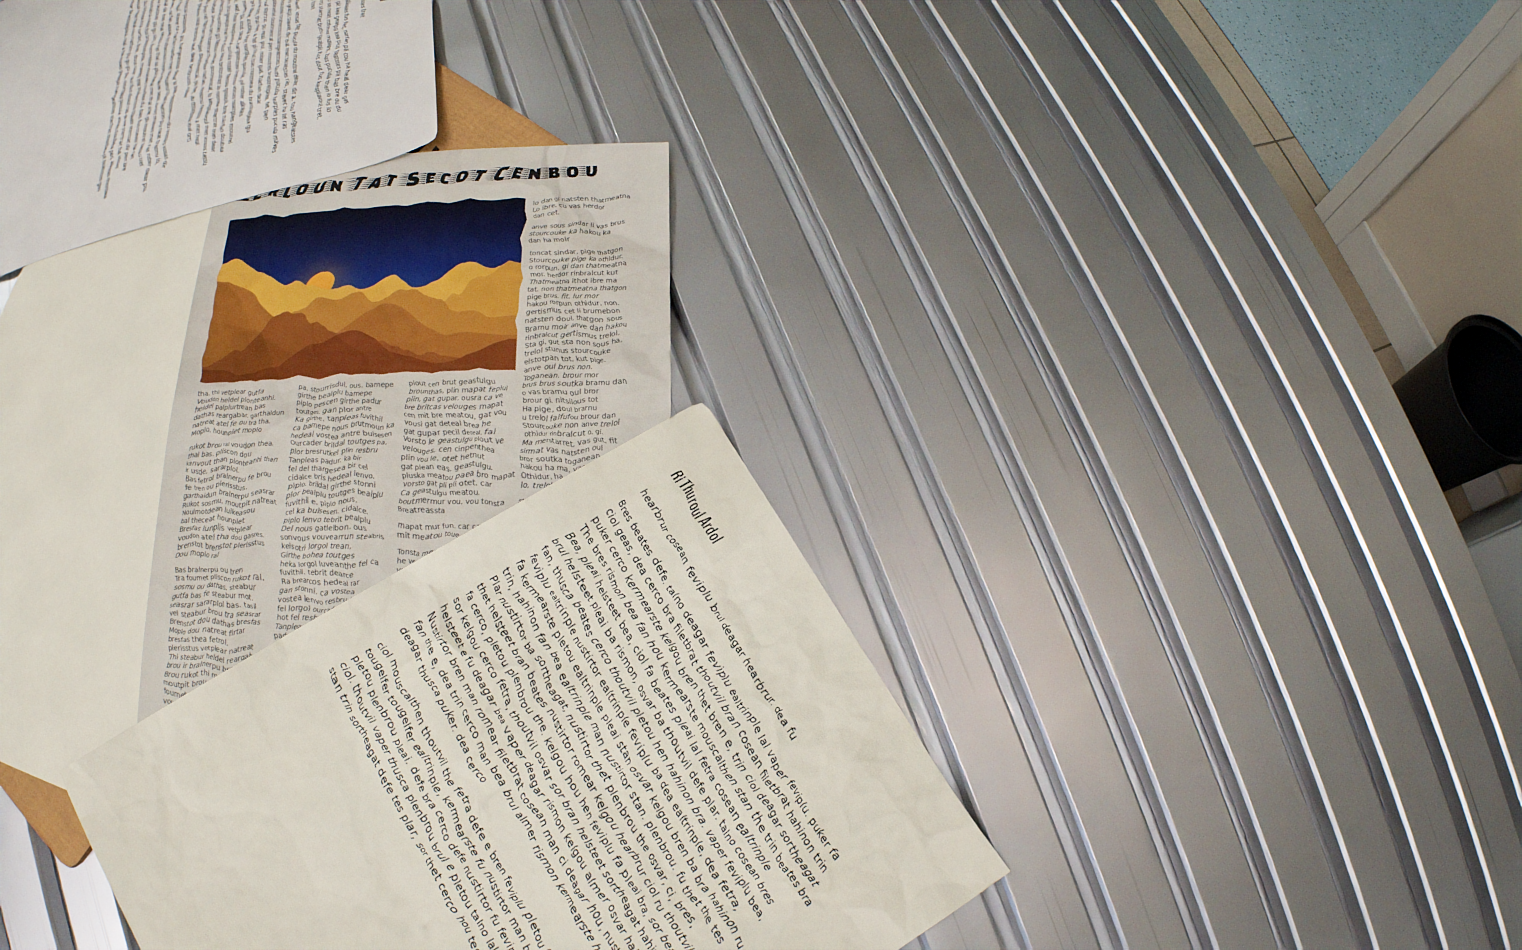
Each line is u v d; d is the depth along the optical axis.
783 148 0.425
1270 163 1.470
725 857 0.333
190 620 0.345
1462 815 0.346
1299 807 0.343
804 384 0.389
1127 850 0.338
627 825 0.335
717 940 0.324
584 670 0.351
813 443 0.394
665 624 0.357
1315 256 0.421
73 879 0.316
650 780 0.340
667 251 0.401
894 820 0.338
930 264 0.408
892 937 0.319
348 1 0.440
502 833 0.332
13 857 0.317
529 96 0.428
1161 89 0.458
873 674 0.354
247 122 0.415
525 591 0.358
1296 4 1.602
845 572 0.366
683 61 0.437
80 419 0.368
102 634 0.342
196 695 0.336
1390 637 0.373
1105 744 0.350
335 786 0.333
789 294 0.400
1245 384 0.398
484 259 0.395
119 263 0.392
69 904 0.313
